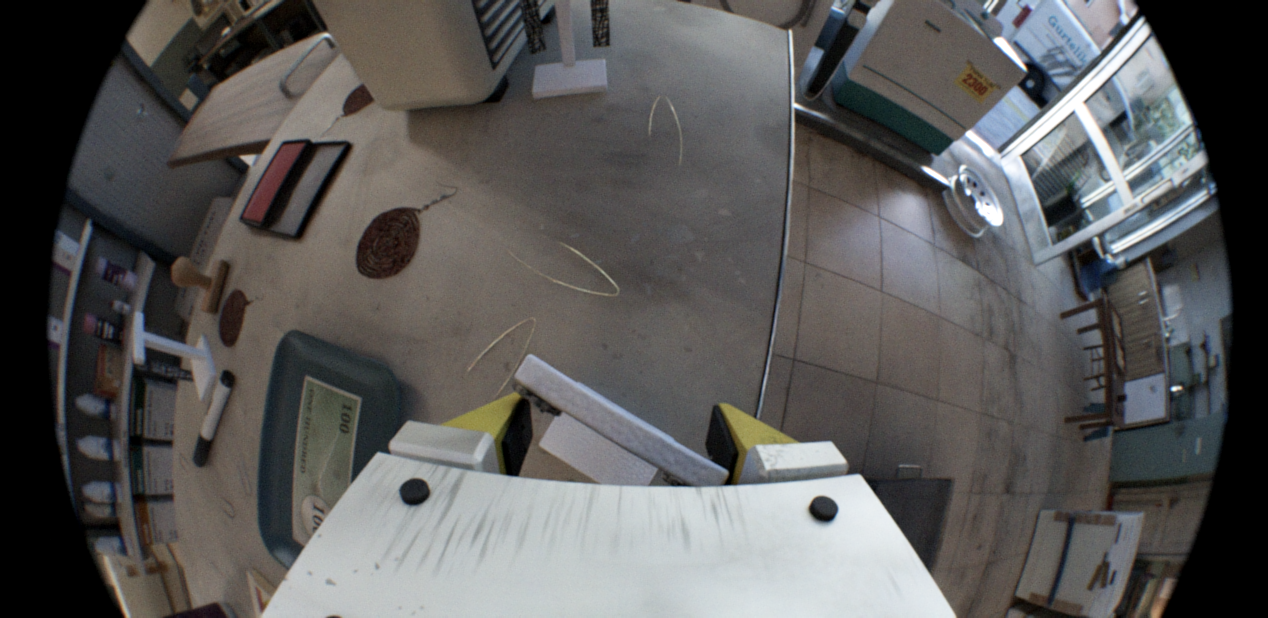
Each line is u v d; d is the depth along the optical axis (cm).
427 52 16.8
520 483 6.1
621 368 20.9
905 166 141.9
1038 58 178.9
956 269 135.3
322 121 25.3
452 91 20.9
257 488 16.4
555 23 29.0
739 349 21.5
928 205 143.3
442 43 16.4
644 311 21.7
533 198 23.3
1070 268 153.4
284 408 18.1
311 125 25.2
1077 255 144.6
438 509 5.1
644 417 20.3
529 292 21.7
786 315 123.2
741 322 21.9
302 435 17.8
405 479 5.5
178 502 13.1
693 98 26.4
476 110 25.3
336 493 17.2
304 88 27.8
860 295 127.2
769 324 22.0
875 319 125.3
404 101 21.4
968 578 97.9
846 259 130.6
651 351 21.2
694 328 21.7
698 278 22.4
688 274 22.5
